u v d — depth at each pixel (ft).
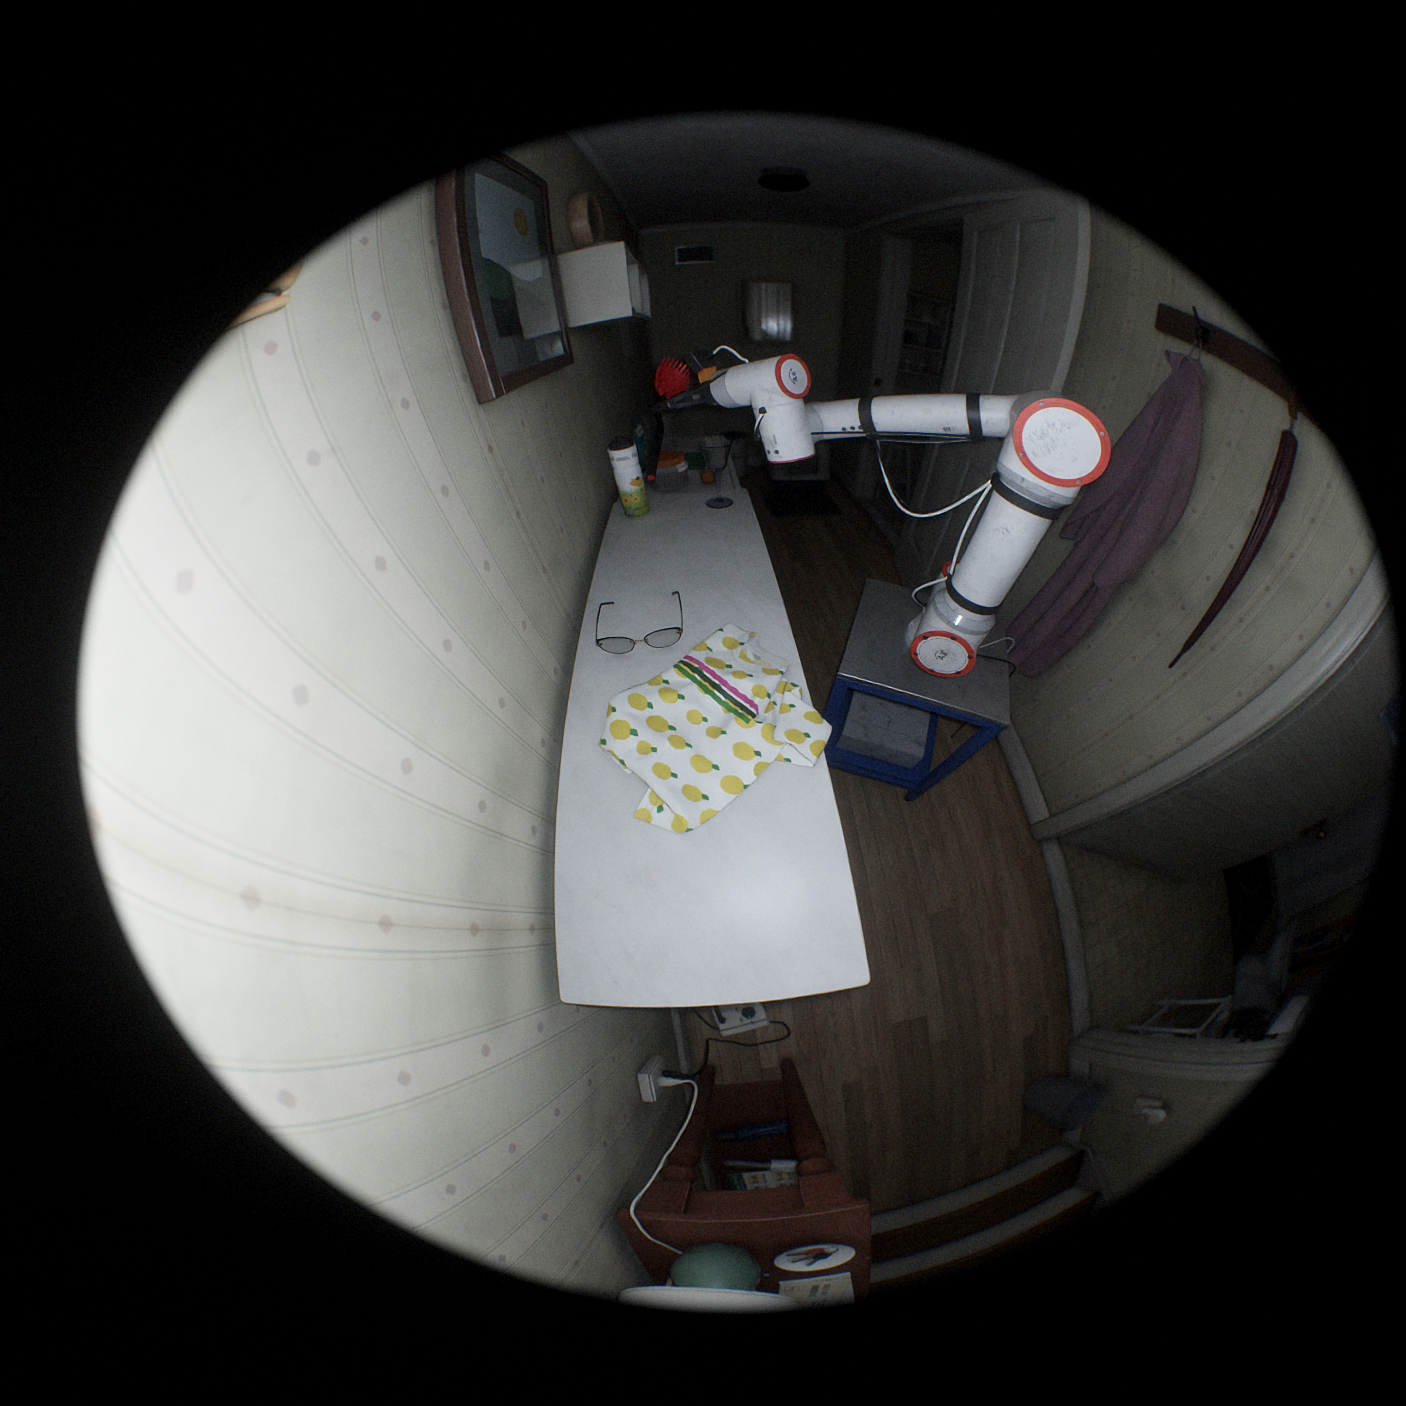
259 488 0.245
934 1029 2.676
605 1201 0.483
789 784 1.564
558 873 1.364
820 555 6.553
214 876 0.171
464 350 0.696
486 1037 0.675
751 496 7.888
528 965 1.055
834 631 5.507
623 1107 1.178
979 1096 2.058
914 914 3.414
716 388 1.508
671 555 2.429
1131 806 2.626
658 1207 0.521
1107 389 1.430
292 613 0.415
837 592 5.985
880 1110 2.169
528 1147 0.476
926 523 4.859
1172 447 1.050
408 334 0.420
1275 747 1.030
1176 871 2.867
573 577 2.135
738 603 2.146
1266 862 2.454
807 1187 0.682
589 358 2.091
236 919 0.182
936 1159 1.570
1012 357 1.910
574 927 1.248
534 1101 0.673
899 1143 1.839
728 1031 2.350
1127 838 2.910
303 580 0.431
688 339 5.536
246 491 0.215
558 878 1.353
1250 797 1.433
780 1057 2.652
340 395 0.336
